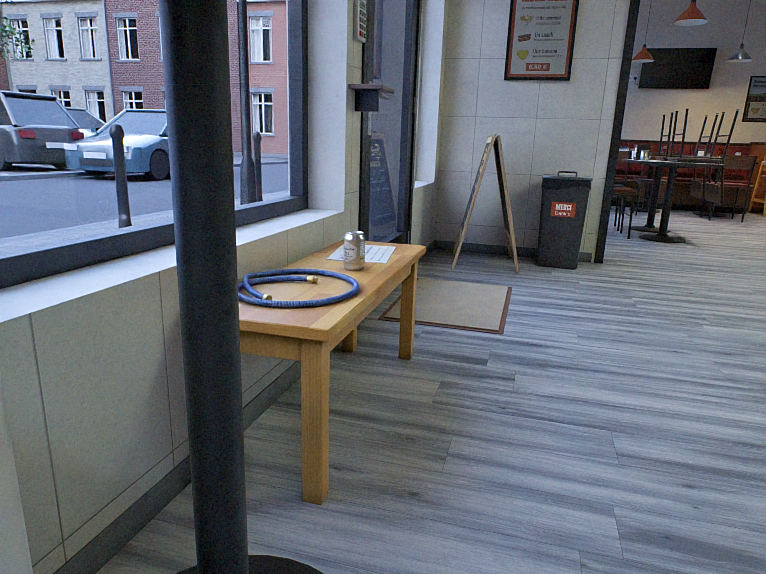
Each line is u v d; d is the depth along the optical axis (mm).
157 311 1162
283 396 1810
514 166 4117
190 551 1122
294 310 1248
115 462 1085
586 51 3802
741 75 7875
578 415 1753
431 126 4062
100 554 1062
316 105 2168
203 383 714
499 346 2333
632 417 1753
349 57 2122
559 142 3992
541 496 1339
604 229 4045
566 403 1833
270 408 1727
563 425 1686
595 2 3715
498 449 1540
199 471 752
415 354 2211
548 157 4037
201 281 677
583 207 3732
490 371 2071
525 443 1576
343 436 1579
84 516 1019
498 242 4289
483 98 4057
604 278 3636
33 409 886
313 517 1236
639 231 5825
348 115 2178
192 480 770
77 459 988
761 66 7785
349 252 1626
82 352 973
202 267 673
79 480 998
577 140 3957
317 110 2172
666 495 1361
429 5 3861
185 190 649
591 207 4043
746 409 1836
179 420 1279
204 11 603
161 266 1194
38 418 897
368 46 2292
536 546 1171
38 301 920
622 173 8544
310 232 1924
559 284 3433
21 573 141
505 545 1170
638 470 1463
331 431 1604
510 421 1699
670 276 3764
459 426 1658
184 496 1292
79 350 966
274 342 1215
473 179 4221
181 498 1284
